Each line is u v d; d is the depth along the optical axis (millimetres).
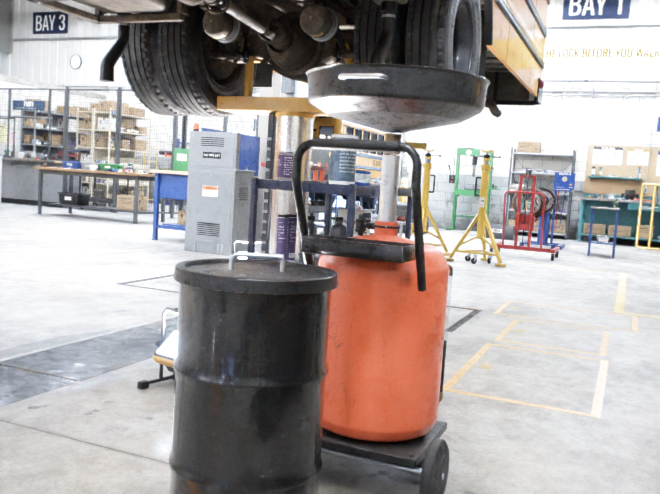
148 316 4375
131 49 5061
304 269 1753
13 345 3484
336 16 4529
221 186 7904
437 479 1936
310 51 4906
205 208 8002
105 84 19569
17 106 14802
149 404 2741
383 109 1939
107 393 2841
